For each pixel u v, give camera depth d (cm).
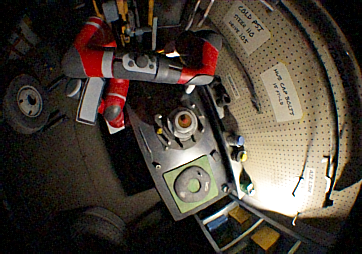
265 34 25.3
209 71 30.3
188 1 50.3
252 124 53.8
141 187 157.0
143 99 81.9
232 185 92.5
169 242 122.8
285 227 33.0
